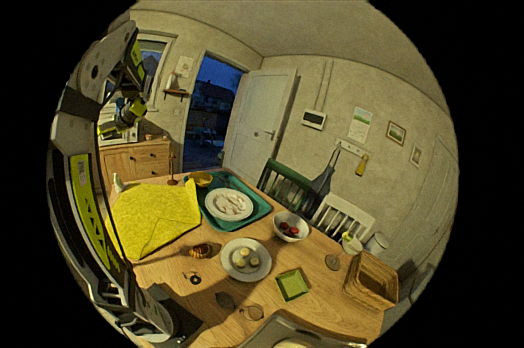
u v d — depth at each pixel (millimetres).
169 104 1223
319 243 428
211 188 599
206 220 415
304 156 1647
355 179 1207
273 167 947
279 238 425
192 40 872
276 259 337
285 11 480
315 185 1565
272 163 948
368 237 1065
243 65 1601
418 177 552
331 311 156
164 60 889
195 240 325
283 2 347
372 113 914
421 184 512
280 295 222
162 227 310
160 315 67
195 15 554
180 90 1153
